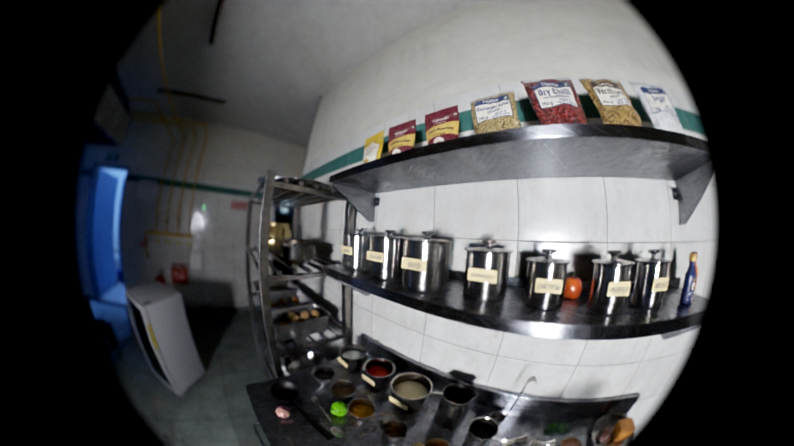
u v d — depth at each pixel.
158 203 1.003
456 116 0.480
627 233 0.221
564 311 0.229
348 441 0.256
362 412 0.385
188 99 0.897
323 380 0.498
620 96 0.125
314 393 0.445
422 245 0.430
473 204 0.567
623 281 0.138
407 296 0.401
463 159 0.397
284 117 1.953
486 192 0.540
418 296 0.398
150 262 0.870
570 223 0.359
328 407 0.390
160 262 1.026
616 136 0.130
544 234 0.411
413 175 0.556
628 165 0.171
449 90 0.647
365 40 0.945
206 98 1.034
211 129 1.595
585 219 0.326
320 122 1.501
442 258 0.431
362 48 1.030
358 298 0.896
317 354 0.946
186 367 0.449
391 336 0.734
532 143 0.263
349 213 0.894
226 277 1.920
